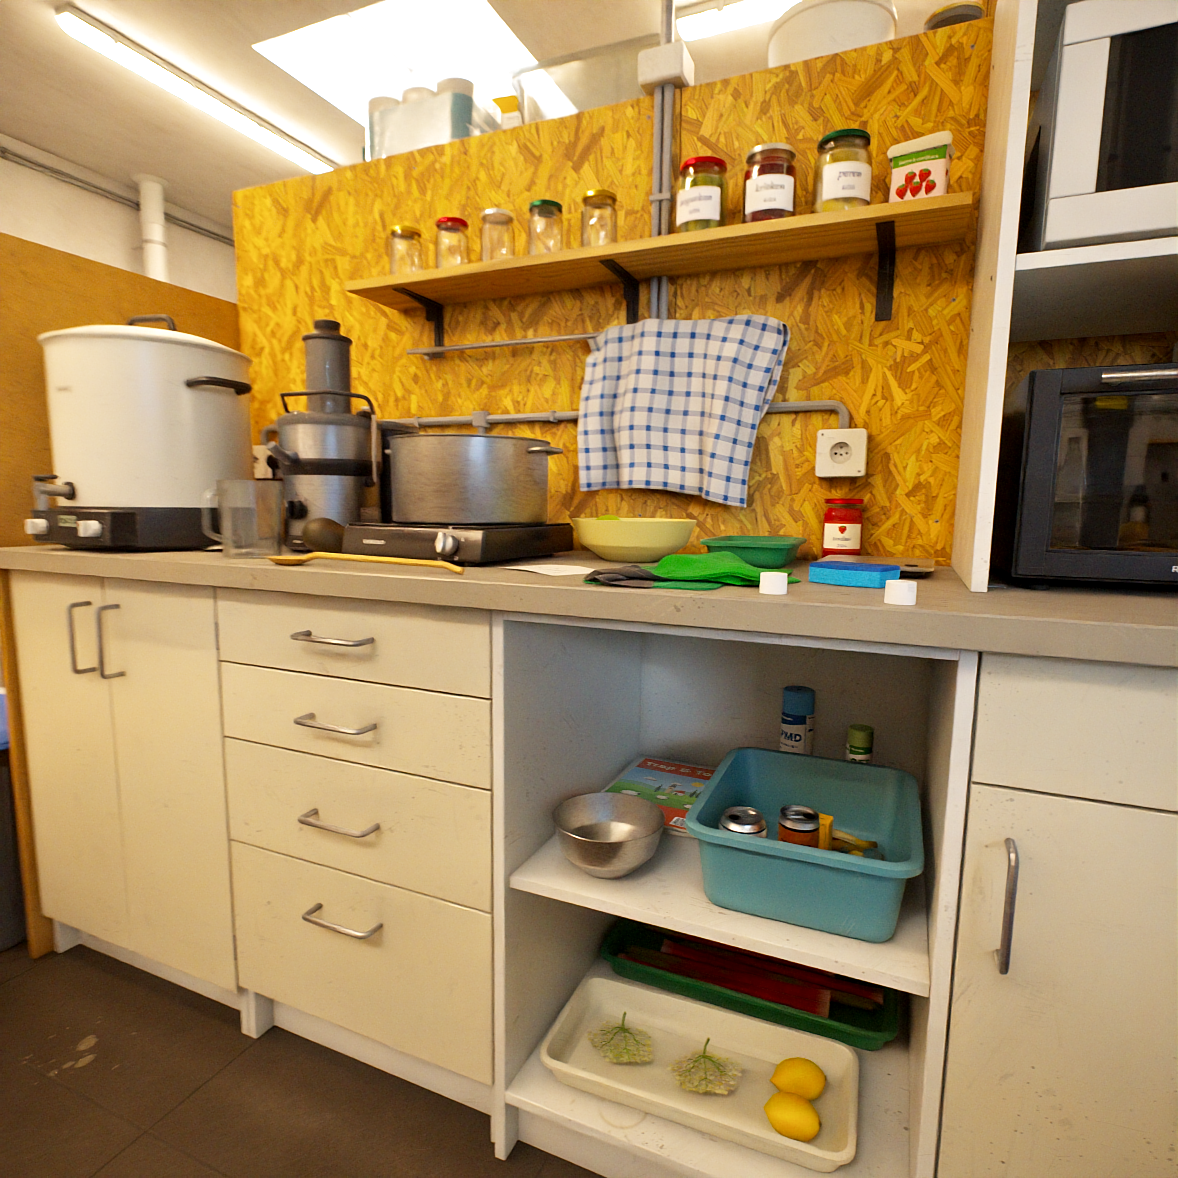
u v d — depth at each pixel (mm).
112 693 1344
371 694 1083
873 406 1284
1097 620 669
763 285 1337
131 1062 1261
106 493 1310
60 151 3288
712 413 1325
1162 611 734
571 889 999
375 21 3025
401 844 1093
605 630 1316
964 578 978
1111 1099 737
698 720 1480
